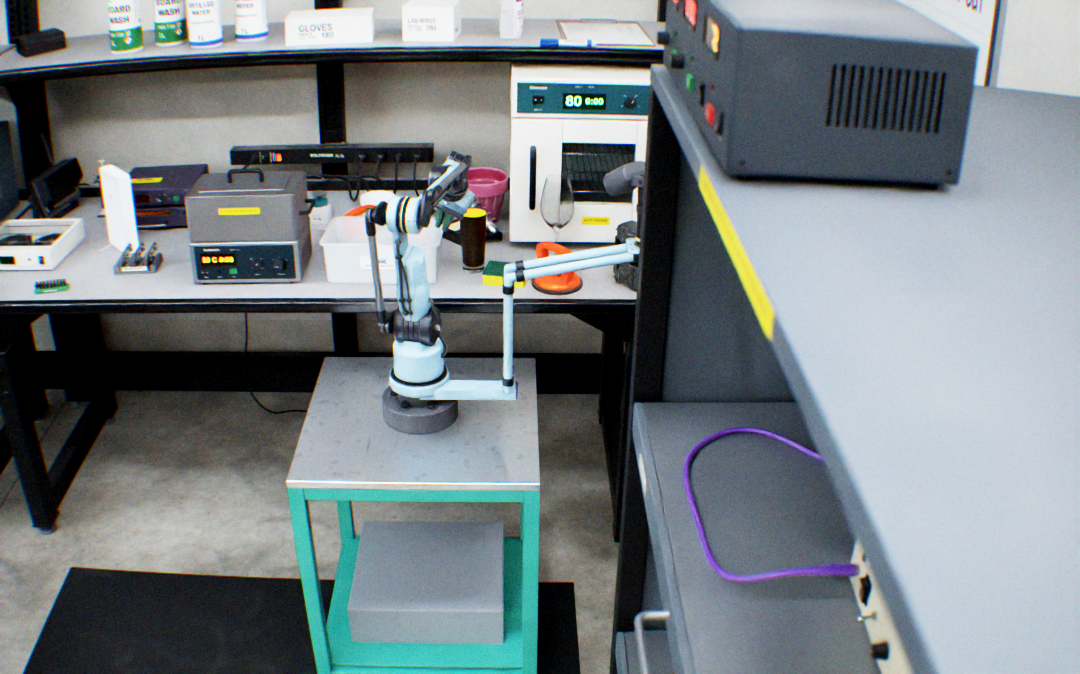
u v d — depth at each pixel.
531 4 2.911
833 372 0.607
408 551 2.395
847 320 0.669
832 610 1.096
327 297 2.363
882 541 0.470
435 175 2.109
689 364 1.477
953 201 0.887
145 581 2.594
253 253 2.366
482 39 2.528
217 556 2.715
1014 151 1.045
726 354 1.472
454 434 2.104
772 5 0.927
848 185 0.906
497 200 2.730
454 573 2.334
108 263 2.508
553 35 2.592
